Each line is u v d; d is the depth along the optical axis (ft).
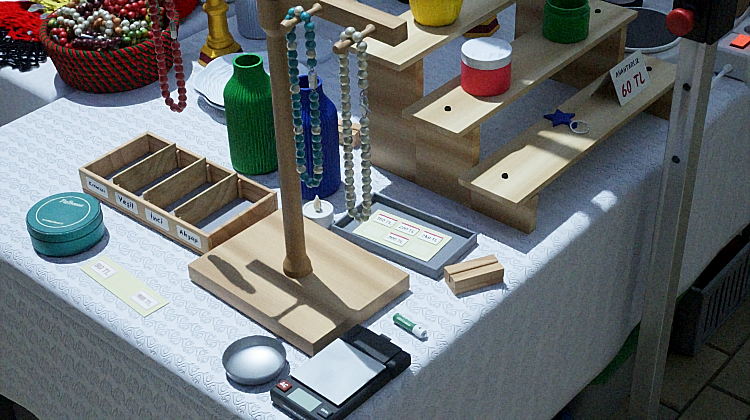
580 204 4.545
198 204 4.445
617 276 4.891
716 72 5.378
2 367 5.007
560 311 4.562
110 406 4.408
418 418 3.967
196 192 4.658
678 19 4.056
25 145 5.035
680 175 4.568
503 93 4.495
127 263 4.320
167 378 3.934
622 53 5.083
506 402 4.489
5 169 4.879
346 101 3.309
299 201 3.940
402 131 4.601
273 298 4.007
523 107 5.176
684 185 4.583
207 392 3.786
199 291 4.167
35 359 4.695
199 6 6.154
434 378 3.930
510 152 4.506
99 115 5.230
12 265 4.397
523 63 4.692
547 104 5.193
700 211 5.391
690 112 4.399
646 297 4.994
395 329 3.964
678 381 7.191
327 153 4.512
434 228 4.423
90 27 5.377
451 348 3.946
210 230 4.440
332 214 4.442
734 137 5.387
